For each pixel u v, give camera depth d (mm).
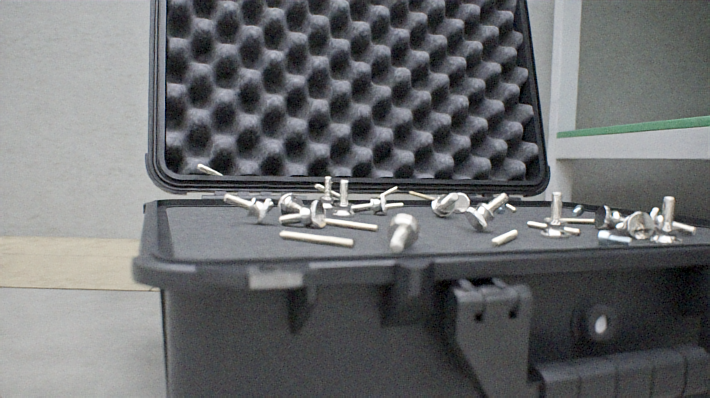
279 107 576
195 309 229
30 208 1058
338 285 236
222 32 593
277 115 584
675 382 283
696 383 289
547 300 289
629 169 1122
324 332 248
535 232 400
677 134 654
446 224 434
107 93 1050
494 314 245
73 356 457
